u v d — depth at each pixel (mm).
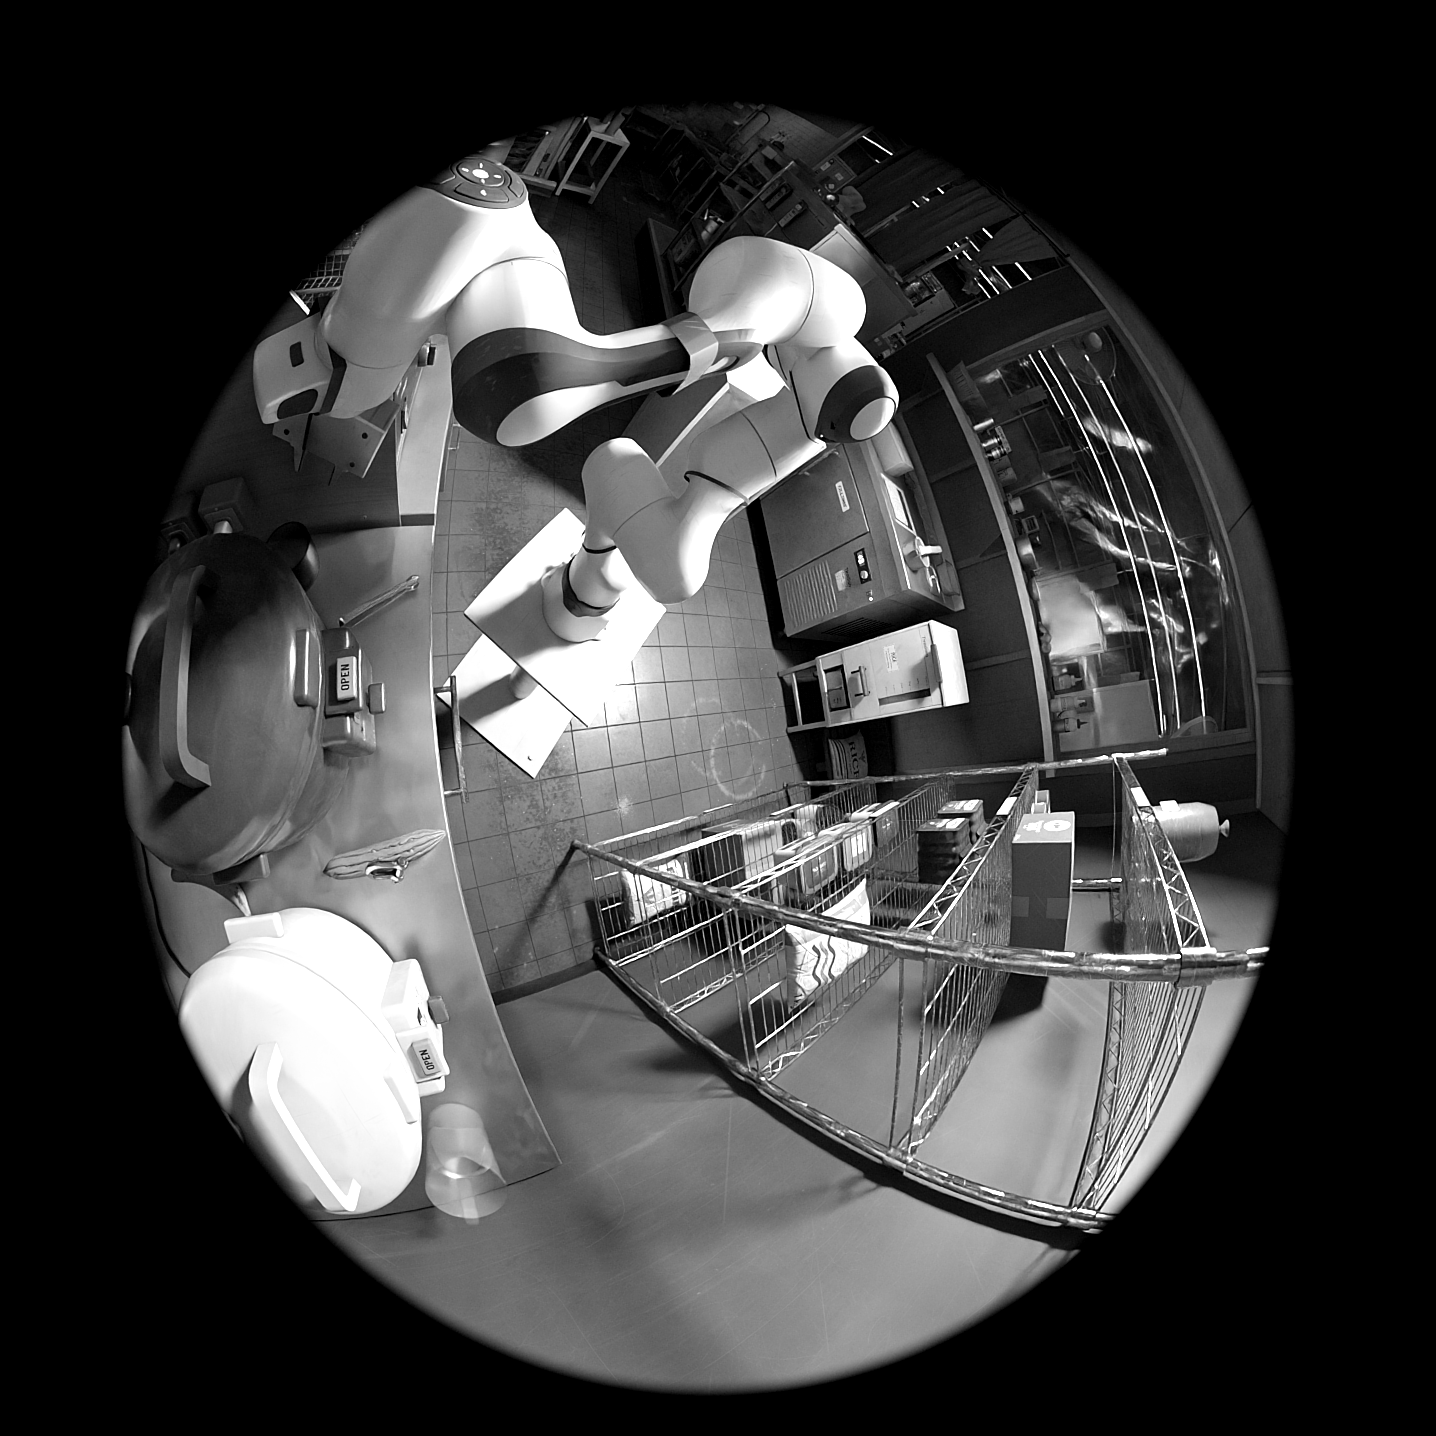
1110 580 2670
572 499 1494
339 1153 133
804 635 2055
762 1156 495
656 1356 139
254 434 149
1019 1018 602
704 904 1732
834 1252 279
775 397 411
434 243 70
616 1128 591
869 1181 388
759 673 2072
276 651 182
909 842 2053
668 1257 307
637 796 1586
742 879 1366
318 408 121
